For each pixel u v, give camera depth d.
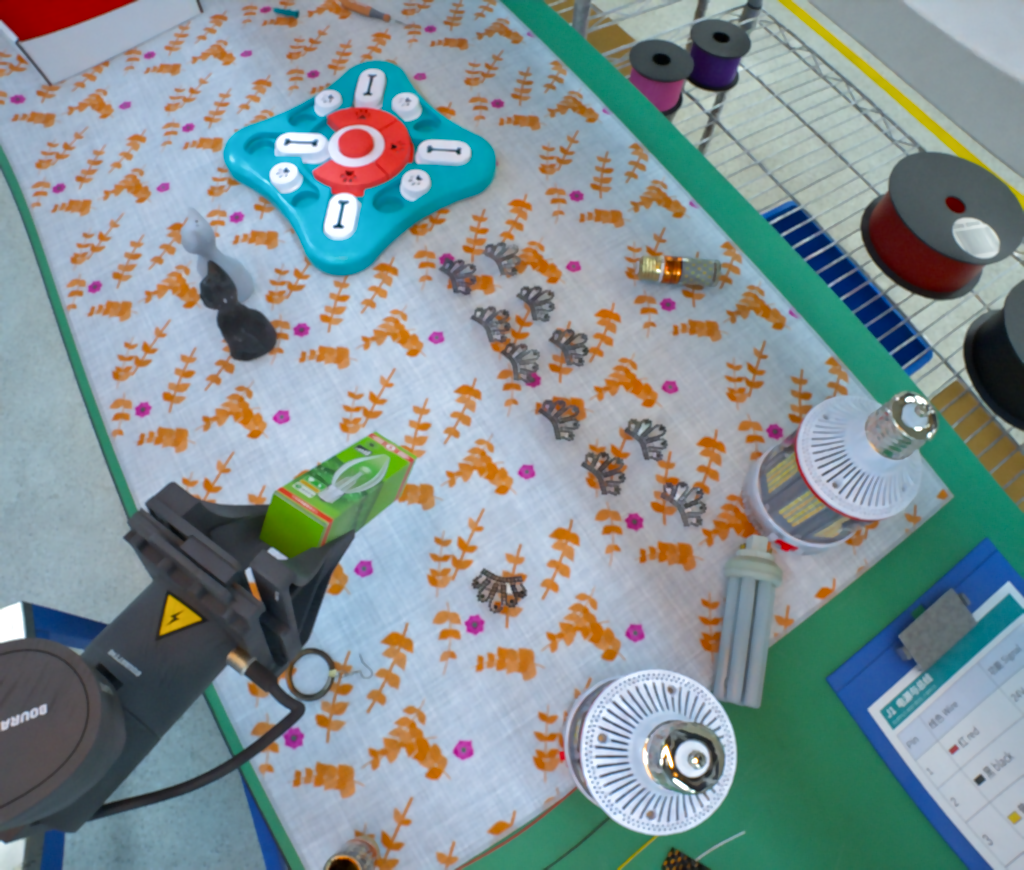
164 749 1.178
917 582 0.593
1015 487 1.008
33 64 0.790
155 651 0.293
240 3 0.890
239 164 0.731
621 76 0.843
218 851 1.113
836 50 2.017
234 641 0.321
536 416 0.647
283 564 0.306
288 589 0.306
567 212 0.749
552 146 0.788
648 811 0.402
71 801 0.239
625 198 0.760
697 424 0.649
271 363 0.662
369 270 0.710
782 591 0.586
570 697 0.547
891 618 0.579
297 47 0.851
